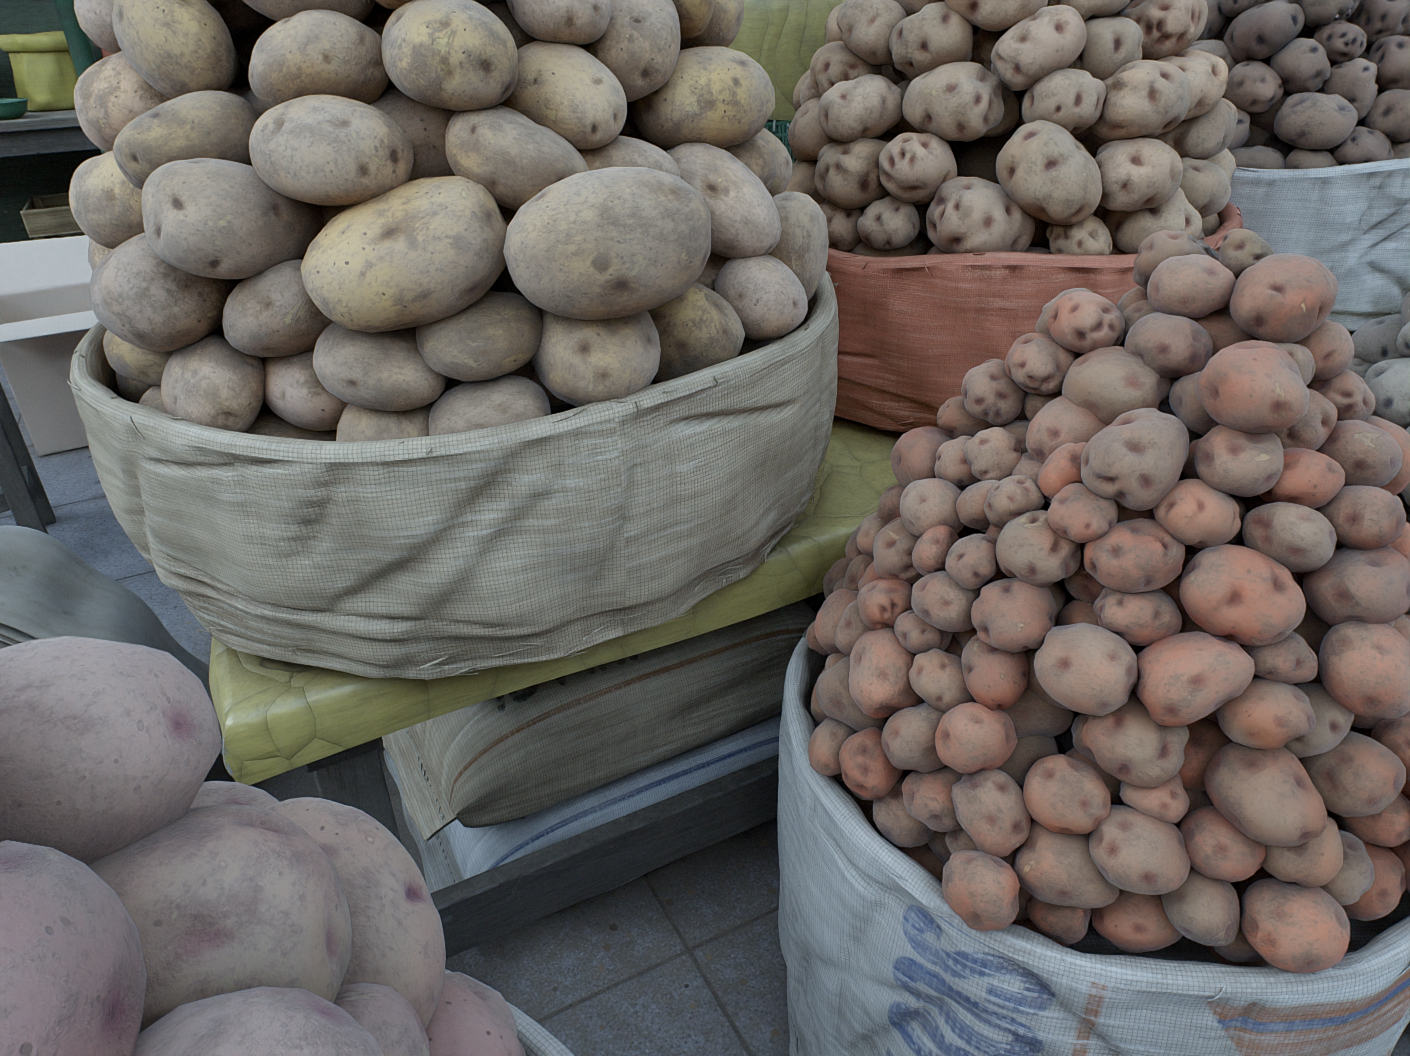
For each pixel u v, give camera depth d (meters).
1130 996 0.545
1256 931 0.529
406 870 0.348
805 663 0.797
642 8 0.646
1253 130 1.240
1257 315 0.538
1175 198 0.922
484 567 0.631
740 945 1.065
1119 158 0.885
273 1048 0.201
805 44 1.288
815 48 1.297
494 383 0.624
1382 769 0.524
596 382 0.607
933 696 0.593
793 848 0.757
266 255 0.585
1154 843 0.528
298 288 0.592
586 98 0.599
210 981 0.236
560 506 0.624
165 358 0.679
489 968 1.049
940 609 0.591
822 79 1.002
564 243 0.554
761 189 0.703
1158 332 0.559
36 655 0.261
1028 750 0.587
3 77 3.226
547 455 0.608
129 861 0.254
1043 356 0.606
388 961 0.321
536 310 0.621
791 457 0.765
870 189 0.969
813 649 0.805
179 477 0.621
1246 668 0.504
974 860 0.564
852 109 0.940
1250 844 0.524
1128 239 0.930
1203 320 0.577
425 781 1.024
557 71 0.601
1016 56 0.870
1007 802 0.562
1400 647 0.510
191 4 0.596
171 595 1.722
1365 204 1.168
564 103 0.598
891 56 0.965
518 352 0.607
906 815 0.622
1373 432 0.534
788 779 0.754
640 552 0.670
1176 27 0.912
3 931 0.181
